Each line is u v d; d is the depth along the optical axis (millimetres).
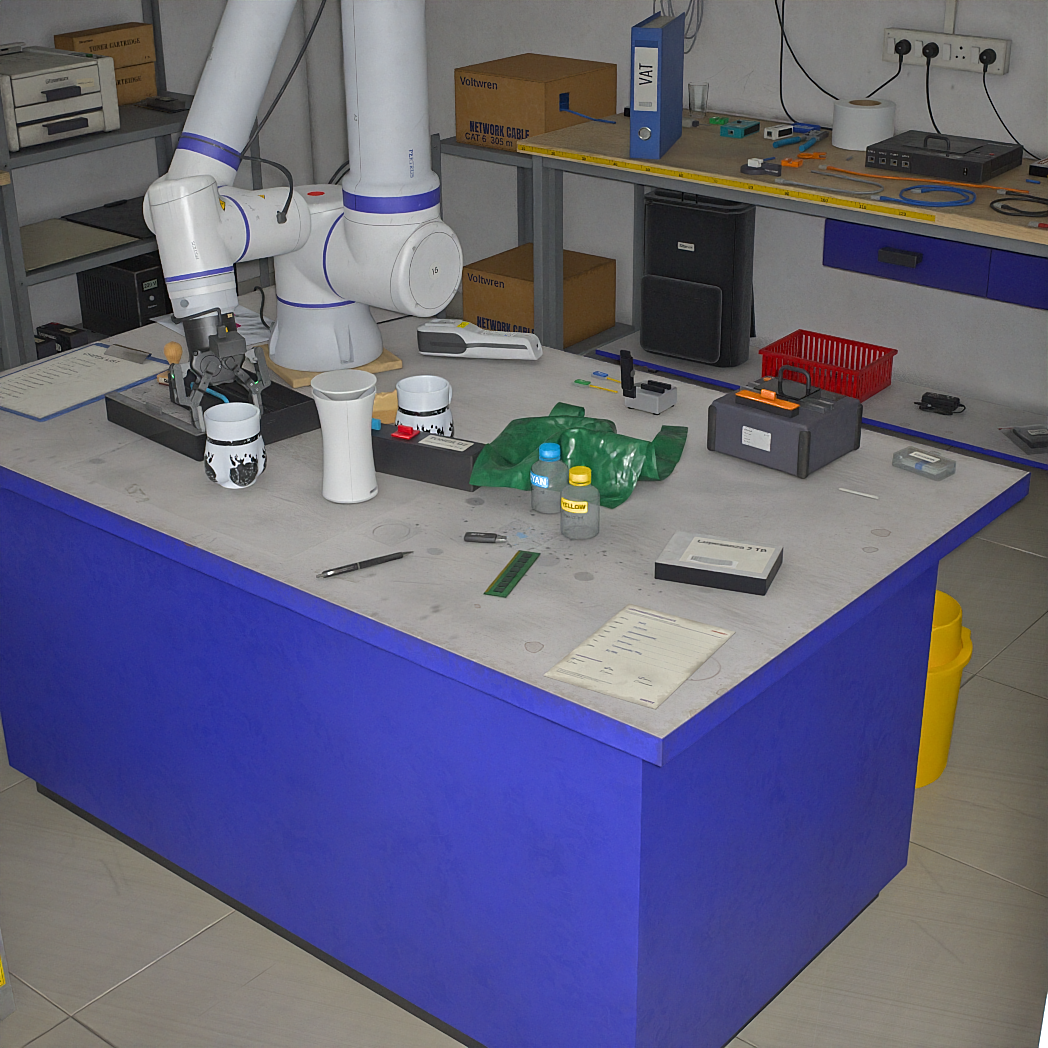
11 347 4356
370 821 2396
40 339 4810
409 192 2658
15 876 2873
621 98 4894
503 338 2929
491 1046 2391
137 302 4935
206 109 2548
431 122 5407
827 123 4487
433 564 2232
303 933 2614
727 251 4527
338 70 5599
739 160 4160
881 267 3874
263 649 2425
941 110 4264
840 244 3923
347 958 2557
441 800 2273
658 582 2175
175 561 2496
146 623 2606
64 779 2956
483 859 2257
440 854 2315
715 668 1973
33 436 2665
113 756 2814
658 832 2074
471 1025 2405
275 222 2478
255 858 2631
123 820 2866
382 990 2579
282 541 2302
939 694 2986
